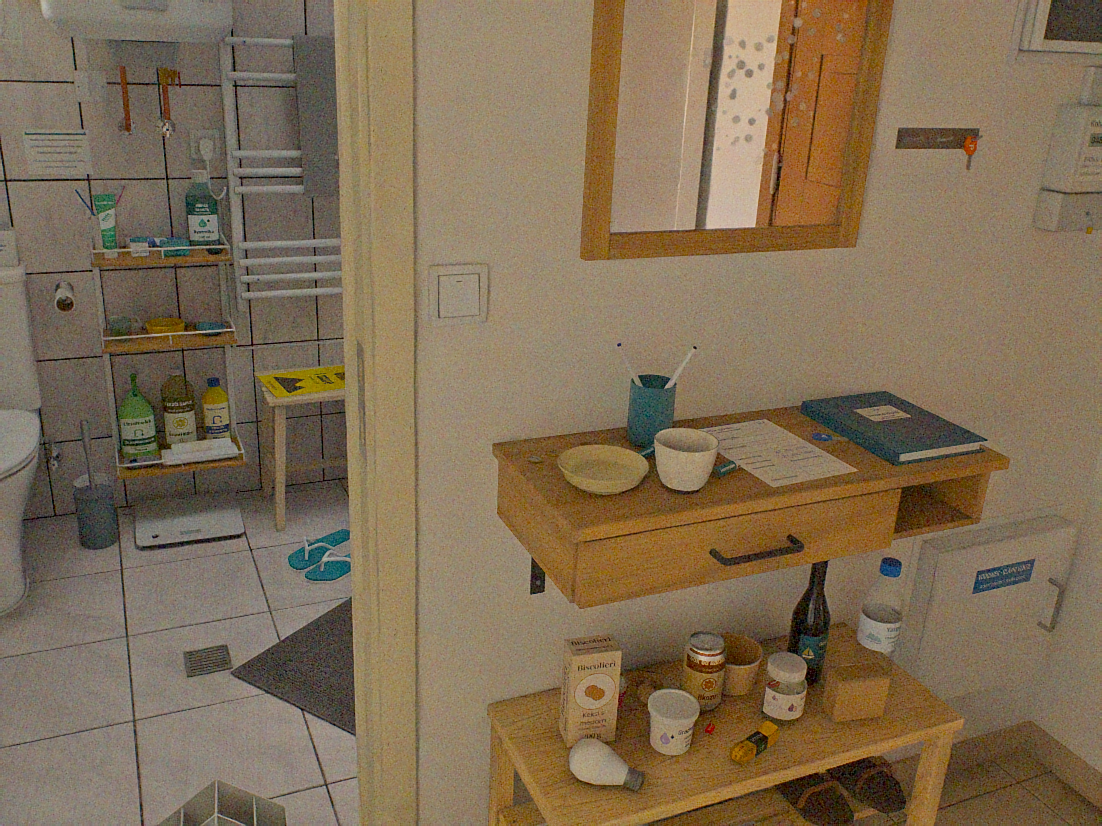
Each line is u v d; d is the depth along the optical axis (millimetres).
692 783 1433
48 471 3016
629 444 1447
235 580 2769
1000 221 1674
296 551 2899
